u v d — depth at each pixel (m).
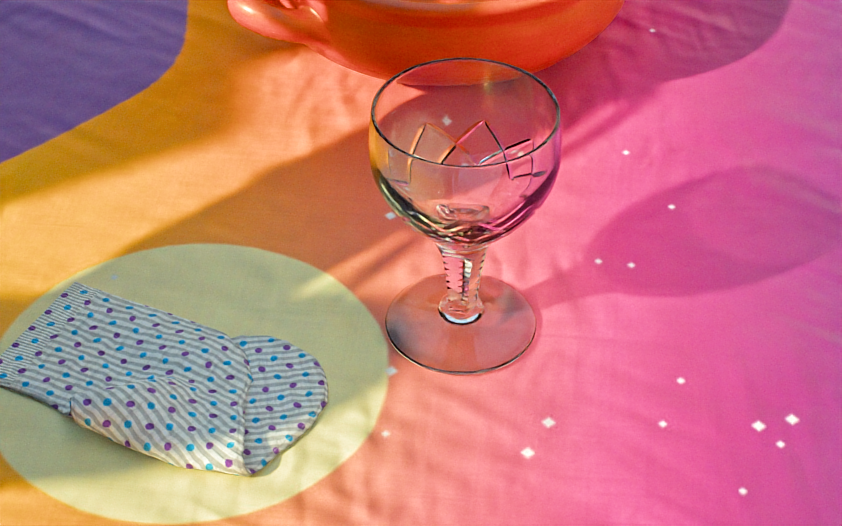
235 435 0.937
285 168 1.131
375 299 1.039
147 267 1.059
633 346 1.010
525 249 1.073
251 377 0.981
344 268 1.059
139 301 1.036
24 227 1.086
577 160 1.140
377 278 1.053
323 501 0.922
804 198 1.112
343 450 0.949
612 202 1.108
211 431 0.939
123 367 0.989
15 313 1.028
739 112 1.180
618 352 1.007
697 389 0.985
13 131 1.159
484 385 0.986
